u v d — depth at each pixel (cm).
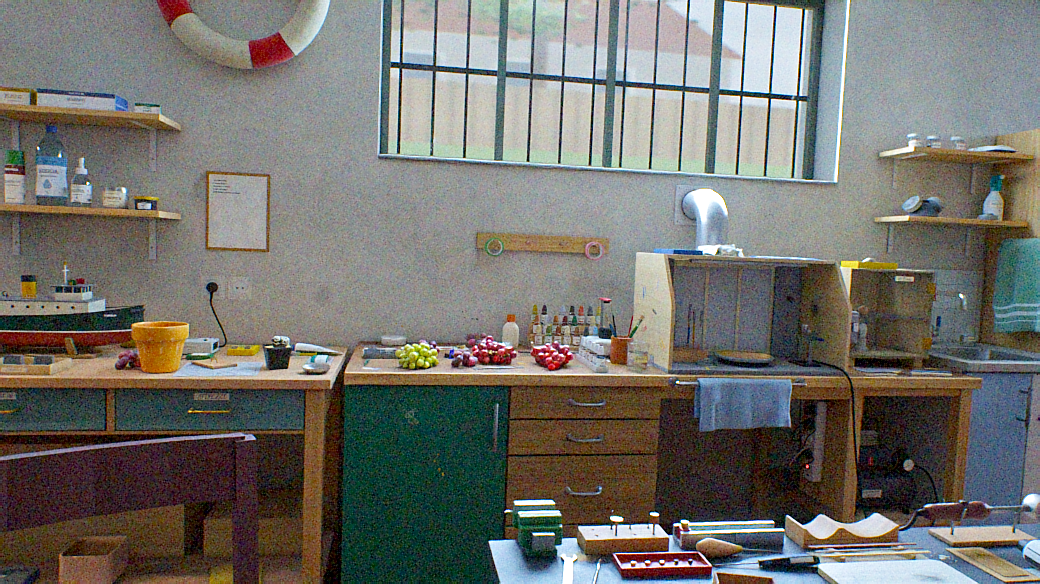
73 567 193.3
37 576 200.7
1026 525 115.7
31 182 232.1
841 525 107.2
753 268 244.9
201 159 240.3
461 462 201.4
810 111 294.4
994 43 287.4
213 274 243.7
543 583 89.0
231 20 238.7
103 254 237.4
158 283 241.0
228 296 245.1
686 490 279.3
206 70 238.5
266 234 245.3
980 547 105.4
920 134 270.3
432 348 224.2
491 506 203.8
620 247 267.4
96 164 235.0
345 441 195.5
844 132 279.2
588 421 206.6
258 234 244.8
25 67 229.4
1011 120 291.3
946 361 242.7
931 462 249.0
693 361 228.7
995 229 289.1
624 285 268.7
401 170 251.7
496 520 204.4
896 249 286.8
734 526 105.5
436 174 253.9
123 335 212.3
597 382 205.0
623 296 269.0
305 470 195.8
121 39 233.5
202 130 239.7
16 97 217.7
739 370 215.9
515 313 262.5
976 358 273.0
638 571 92.0
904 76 281.8
